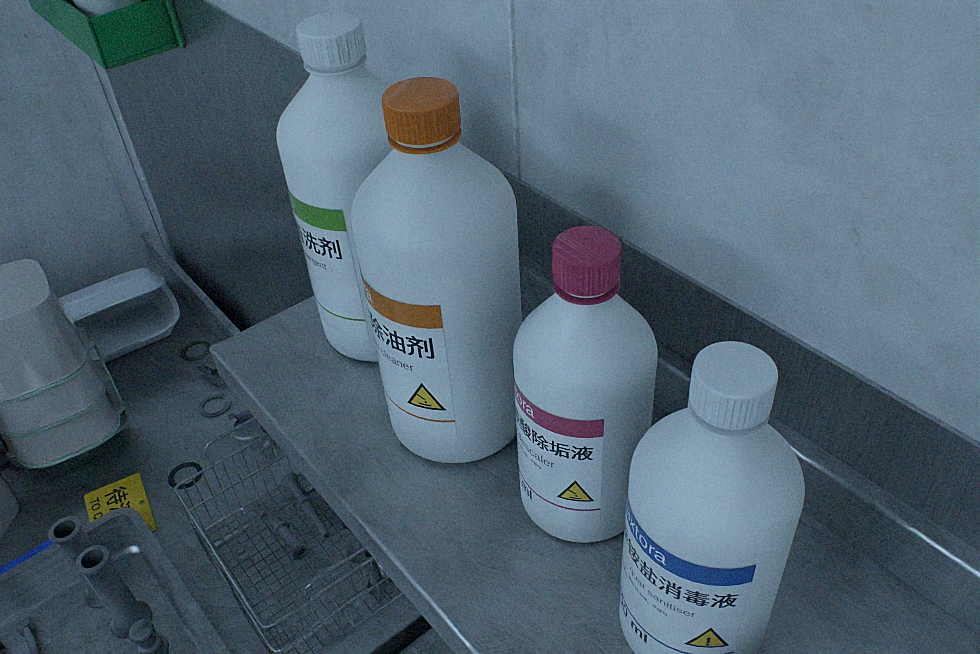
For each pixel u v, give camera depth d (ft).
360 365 1.958
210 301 4.692
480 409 1.615
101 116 4.950
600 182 1.688
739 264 1.489
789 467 1.116
